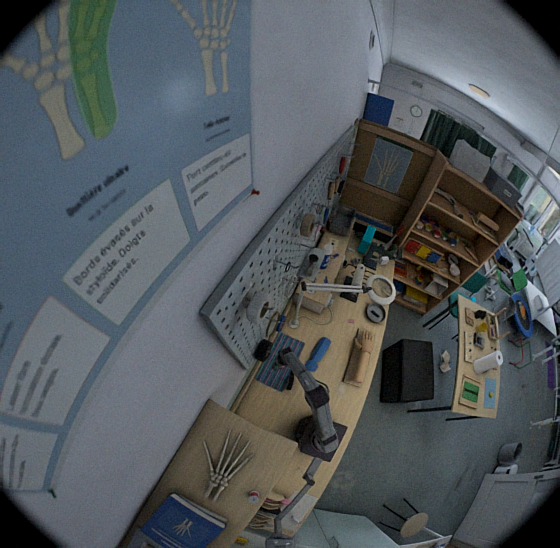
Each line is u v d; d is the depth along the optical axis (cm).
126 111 8.9
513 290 249.4
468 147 86.8
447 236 145.6
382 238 177.4
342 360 115.5
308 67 28.0
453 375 173.2
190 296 28.0
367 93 131.4
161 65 8.6
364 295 143.1
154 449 28.0
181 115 13.6
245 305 45.5
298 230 67.4
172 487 31.7
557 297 121.1
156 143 13.1
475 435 116.6
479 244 138.9
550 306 138.5
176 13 5.3
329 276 132.6
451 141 109.0
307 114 39.1
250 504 31.7
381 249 142.4
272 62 19.3
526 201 226.7
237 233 34.3
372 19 47.9
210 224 26.0
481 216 108.8
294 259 80.6
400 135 125.1
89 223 10.5
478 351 121.2
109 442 15.4
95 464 11.7
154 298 20.6
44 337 8.0
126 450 19.1
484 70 48.9
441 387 166.9
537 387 115.3
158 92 10.2
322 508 99.5
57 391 8.8
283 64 21.5
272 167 35.9
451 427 134.0
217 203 25.4
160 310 22.5
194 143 17.0
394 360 169.2
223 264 33.9
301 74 27.4
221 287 34.3
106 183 10.6
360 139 145.8
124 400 18.7
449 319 219.6
